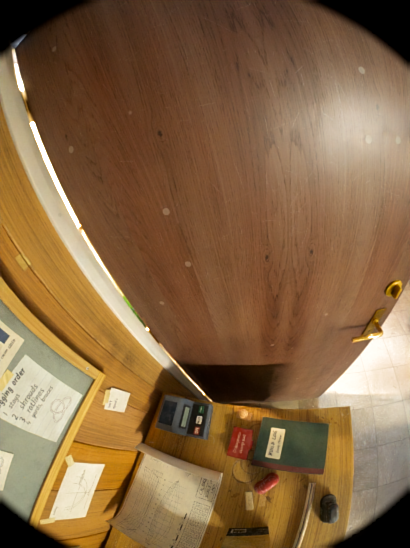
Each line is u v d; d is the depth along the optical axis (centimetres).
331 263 31.8
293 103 16.1
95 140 22.9
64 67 12.7
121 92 17.5
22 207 22.0
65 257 31.9
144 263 39.6
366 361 100.5
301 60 11.2
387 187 19.2
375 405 72.4
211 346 59.4
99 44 10.9
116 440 36.1
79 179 27.8
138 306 50.7
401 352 88.1
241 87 16.1
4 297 18.3
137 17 8.1
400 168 16.1
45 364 24.1
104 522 18.0
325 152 19.6
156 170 26.1
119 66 14.3
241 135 20.9
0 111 11.7
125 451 37.7
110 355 41.7
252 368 68.1
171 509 24.9
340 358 57.0
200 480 32.1
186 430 43.4
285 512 18.6
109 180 27.8
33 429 17.3
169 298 46.0
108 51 12.2
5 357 17.2
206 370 75.3
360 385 89.4
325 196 24.0
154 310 50.6
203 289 42.1
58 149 23.6
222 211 29.4
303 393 90.4
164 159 24.8
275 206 27.1
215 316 48.0
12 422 14.3
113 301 43.4
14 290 21.2
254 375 73.3
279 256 33.2
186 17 8.6
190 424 44.9
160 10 7.5
